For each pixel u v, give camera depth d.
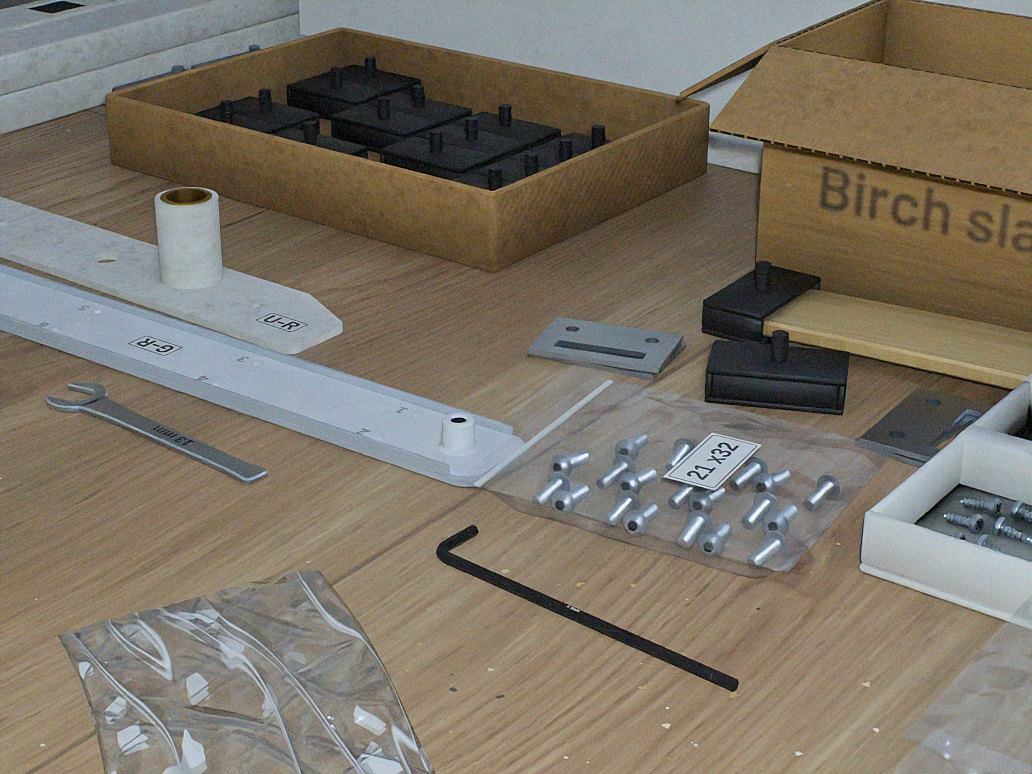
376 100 1.195
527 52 1.251
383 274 0.976
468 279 0.970
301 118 1.157
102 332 0.890
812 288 0.931
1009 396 0.783
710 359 0.836
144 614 0.662
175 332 0.891
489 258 0.974
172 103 1.163
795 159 0.934
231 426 0.810
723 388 0.830
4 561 0.703
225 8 1.325
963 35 0.998
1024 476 0.737
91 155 1.156
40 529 0.726
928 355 0.845
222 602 0.677
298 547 0.714
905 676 0.637
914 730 0.608
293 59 1.241
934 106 0.856
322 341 0.894
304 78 1.255
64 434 0.801
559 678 0.634
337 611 0.665
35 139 1.185
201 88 1.180
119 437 0.799
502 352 0.884
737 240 1.026
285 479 0.765
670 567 0.703
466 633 0.660
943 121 0.847
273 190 1.057
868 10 0.997
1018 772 0.588
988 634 0.662
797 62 0.903
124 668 0.637
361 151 1.102
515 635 0.659
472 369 0.866
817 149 0.856
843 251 0.936
